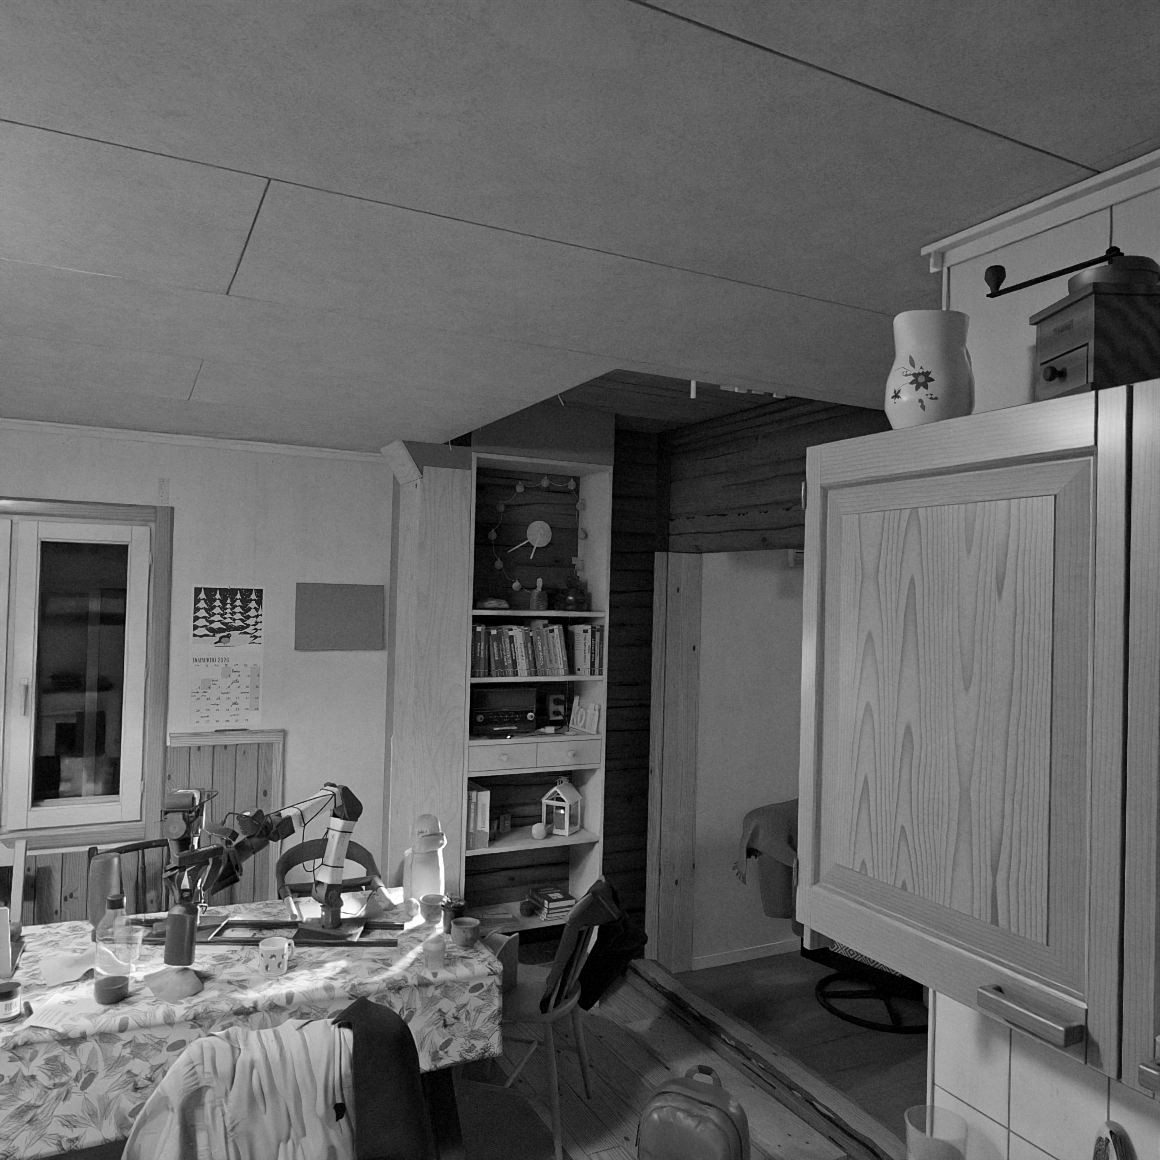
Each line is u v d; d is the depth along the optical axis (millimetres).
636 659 4538
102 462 3588
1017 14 935
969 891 1105
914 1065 3642
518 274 1739
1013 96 1086
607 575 4112
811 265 1651
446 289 1836
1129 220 1258
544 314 1983
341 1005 2491
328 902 2814
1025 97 1087
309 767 3942
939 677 1156
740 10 941
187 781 3709
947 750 1141
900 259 1610
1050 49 992
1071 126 1150
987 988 1049
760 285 1763
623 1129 3152
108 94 1135
